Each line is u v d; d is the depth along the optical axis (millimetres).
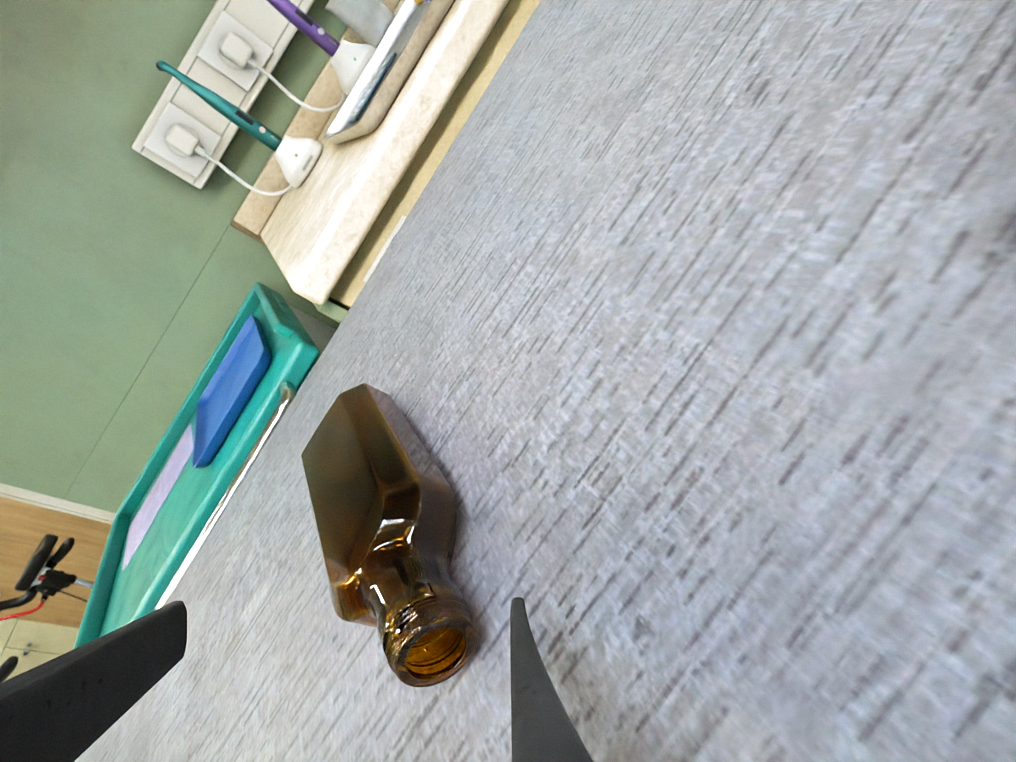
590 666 143
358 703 210
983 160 126
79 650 111
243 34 908
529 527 183
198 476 753
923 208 132
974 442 104
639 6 302
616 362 188
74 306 977
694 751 116
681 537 140
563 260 243
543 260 256
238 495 462
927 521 104
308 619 271
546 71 365
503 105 401
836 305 137
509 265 280
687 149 212
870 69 163
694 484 144
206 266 1046
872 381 123
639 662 134
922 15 157
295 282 559
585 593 155
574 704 142
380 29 935
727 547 130
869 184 146
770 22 208
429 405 277
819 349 135
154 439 1100
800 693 107
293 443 414
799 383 135
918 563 102
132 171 954
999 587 93
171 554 671
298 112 1026
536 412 208
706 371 158
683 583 134
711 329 163
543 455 194
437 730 174
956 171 130
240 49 893
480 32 560
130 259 991
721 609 125
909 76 151
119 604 760
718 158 196
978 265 117
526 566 176
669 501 148
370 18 923
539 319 236
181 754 312
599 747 132
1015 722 85
